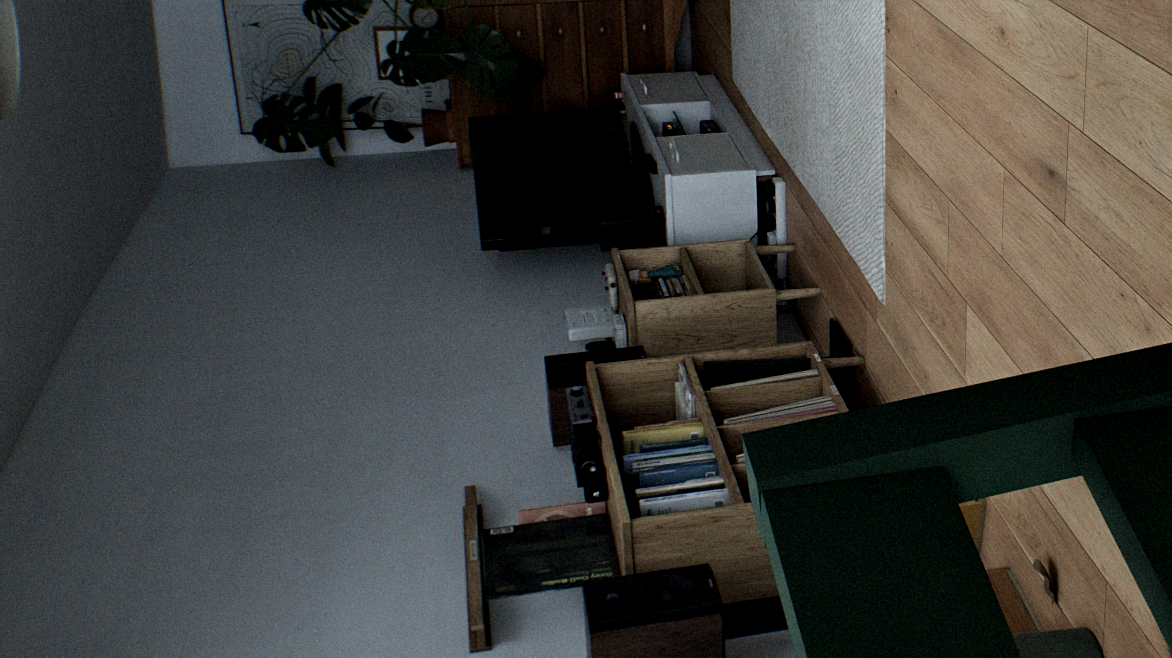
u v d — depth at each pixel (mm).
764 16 5743
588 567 3890
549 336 5594
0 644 3867
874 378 4644
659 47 7298
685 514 3814
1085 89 2870
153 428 4903
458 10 6975
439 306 5816
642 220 5782
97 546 4280
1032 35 3110
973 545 635
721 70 6873
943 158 3769
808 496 649
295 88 7210
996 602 612
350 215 6675
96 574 4156
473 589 3998
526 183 6166
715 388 4484
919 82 3909
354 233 6482
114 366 5298
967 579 620
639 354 4825
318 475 4658
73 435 4850
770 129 5819
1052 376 703
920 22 3854
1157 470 659
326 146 7052
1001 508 3574
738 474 4073
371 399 5116
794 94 5349
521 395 5165
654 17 7245
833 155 4863
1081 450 677
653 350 5126
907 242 4152
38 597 4054
